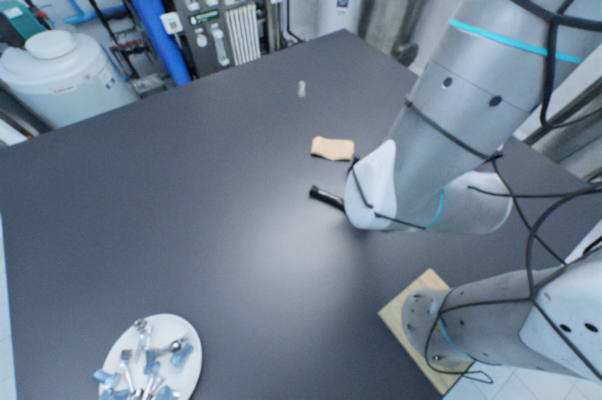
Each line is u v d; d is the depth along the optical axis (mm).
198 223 649
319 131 832
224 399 462
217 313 538
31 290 557
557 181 737
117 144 789
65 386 469
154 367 458
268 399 463
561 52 154
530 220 668
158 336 507
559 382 1152
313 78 986
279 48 1886
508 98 177
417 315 484
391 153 258
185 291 561
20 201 676
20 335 511
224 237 630
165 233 633
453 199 289
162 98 909
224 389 470
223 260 599
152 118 853
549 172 754
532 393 1130
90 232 632
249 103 901
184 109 879
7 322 1248
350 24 1935
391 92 946
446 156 221
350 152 754
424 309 468
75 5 1487
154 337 506
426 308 462
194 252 608
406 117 237
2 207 665
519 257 613
